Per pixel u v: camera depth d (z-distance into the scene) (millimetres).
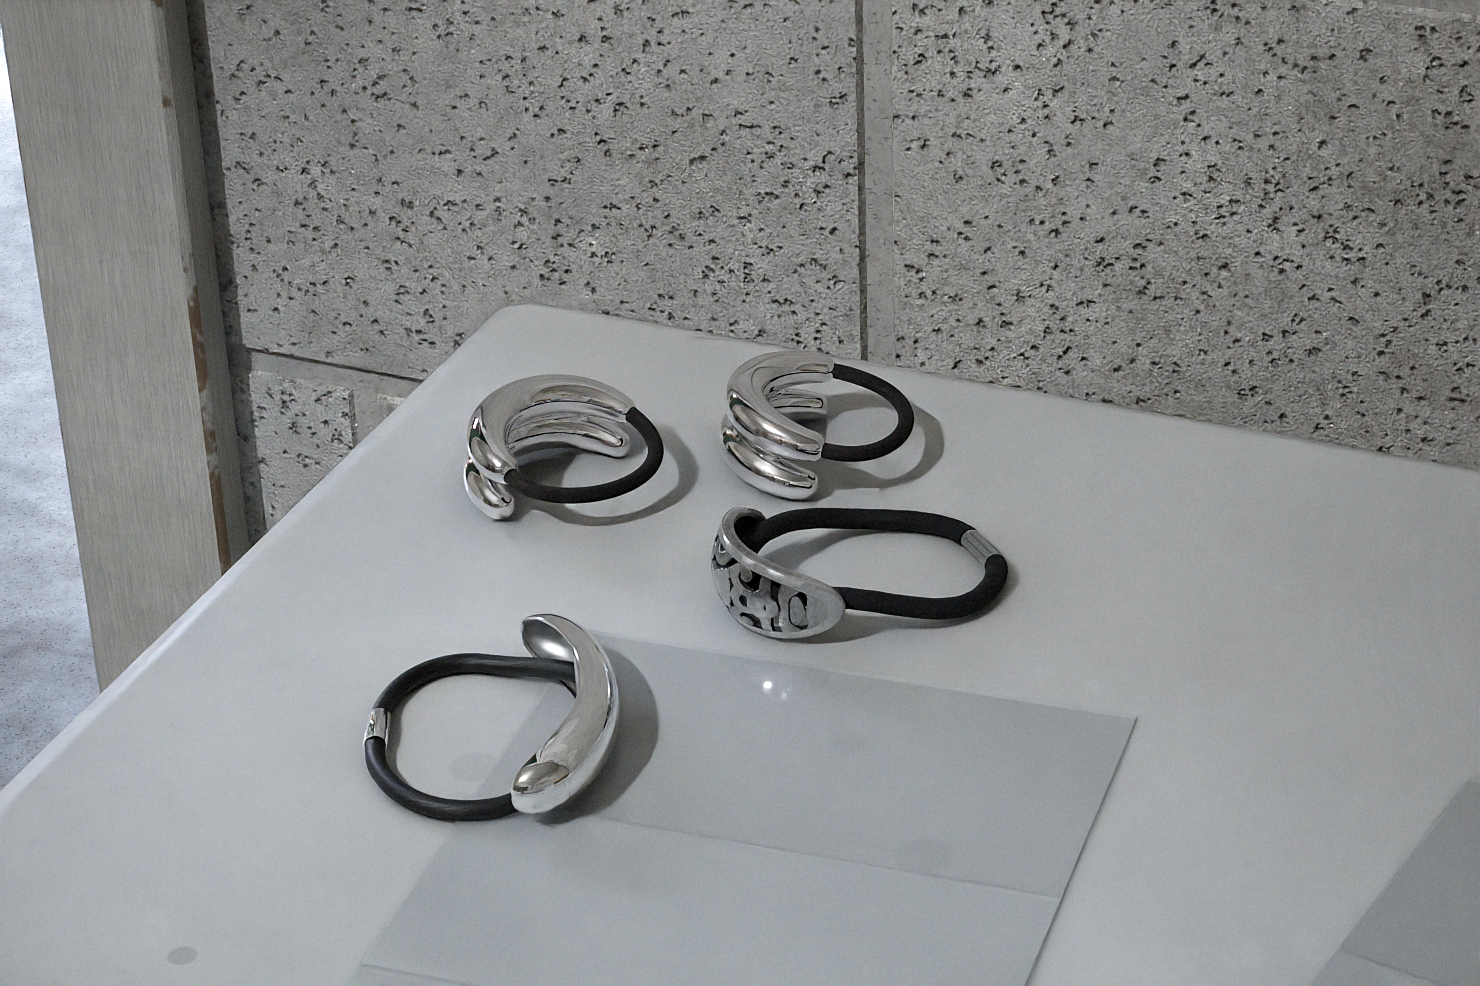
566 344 1087
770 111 1163
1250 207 1110
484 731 908
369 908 845
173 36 1231
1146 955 820
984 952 823
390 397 1291
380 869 858
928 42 1127
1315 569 963
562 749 867
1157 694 913
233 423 1319
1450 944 821
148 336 1293
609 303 1228
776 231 1185
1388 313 1108
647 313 1223
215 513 1323
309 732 910
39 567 2635
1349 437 1135
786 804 876
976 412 1043
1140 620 943
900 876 849
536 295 1239
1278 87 1086
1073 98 1116
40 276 1300
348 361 1288
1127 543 977
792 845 861
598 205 1209
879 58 1140
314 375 1302
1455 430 1119
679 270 1209
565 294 1234
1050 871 849
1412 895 837
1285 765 884
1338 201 1096
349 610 960
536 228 1225
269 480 1333
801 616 931
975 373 1181
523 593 964
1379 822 862
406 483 1017
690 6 1156
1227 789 876
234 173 1267
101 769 898
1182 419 1039
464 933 835
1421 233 1090
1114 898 839
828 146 1161
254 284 1288
